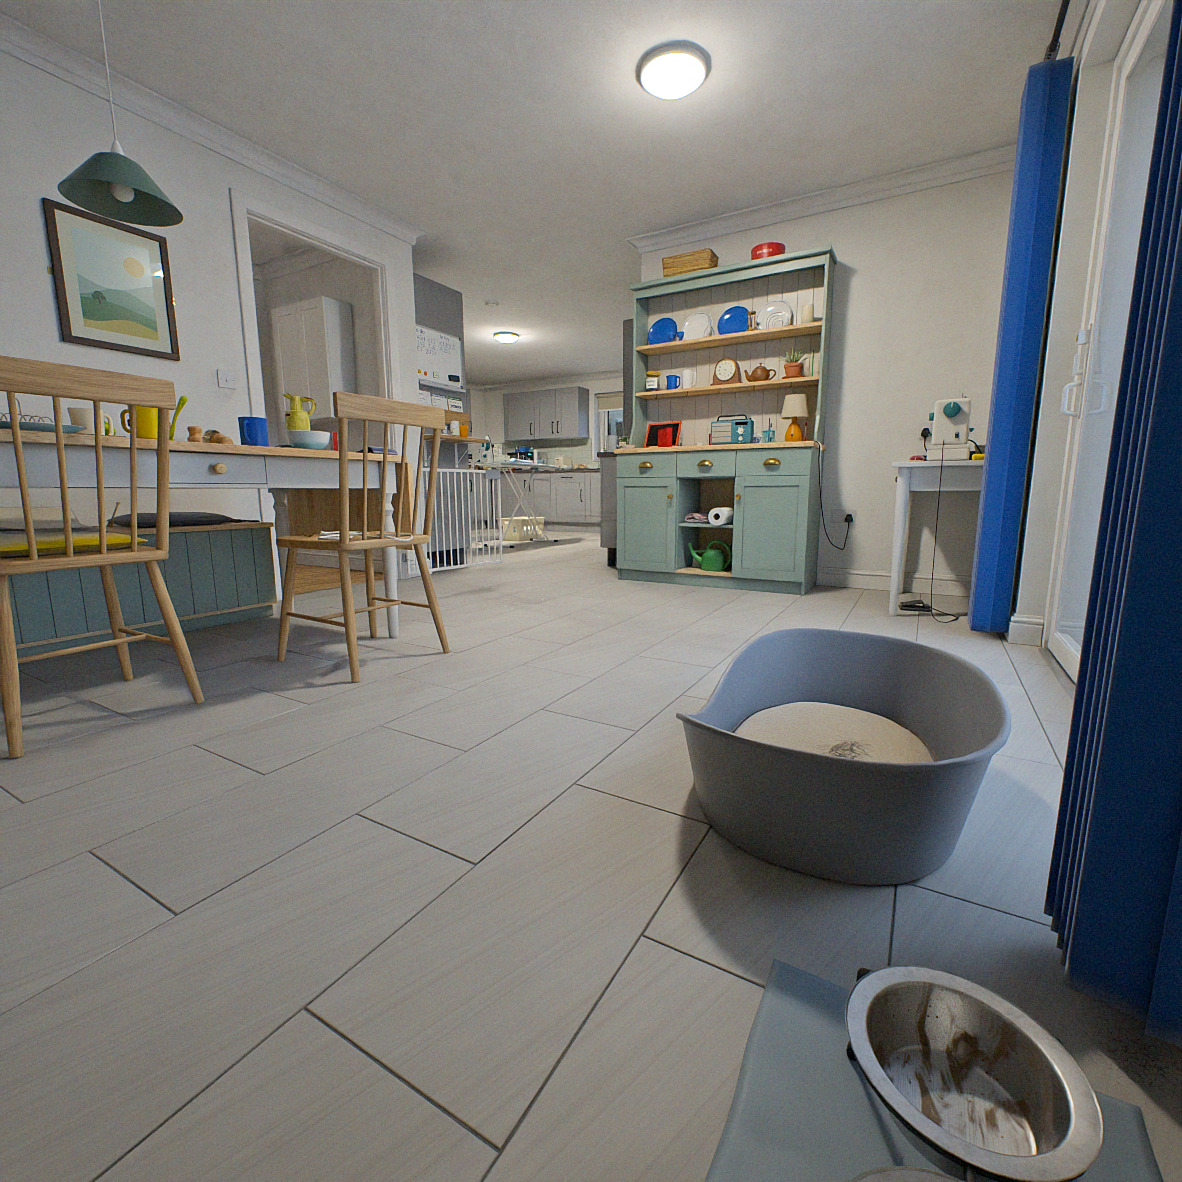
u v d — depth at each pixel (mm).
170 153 2608
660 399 4001
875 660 1488
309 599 3219
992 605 2301
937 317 3167
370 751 1343
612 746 1368
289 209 3095
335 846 985
